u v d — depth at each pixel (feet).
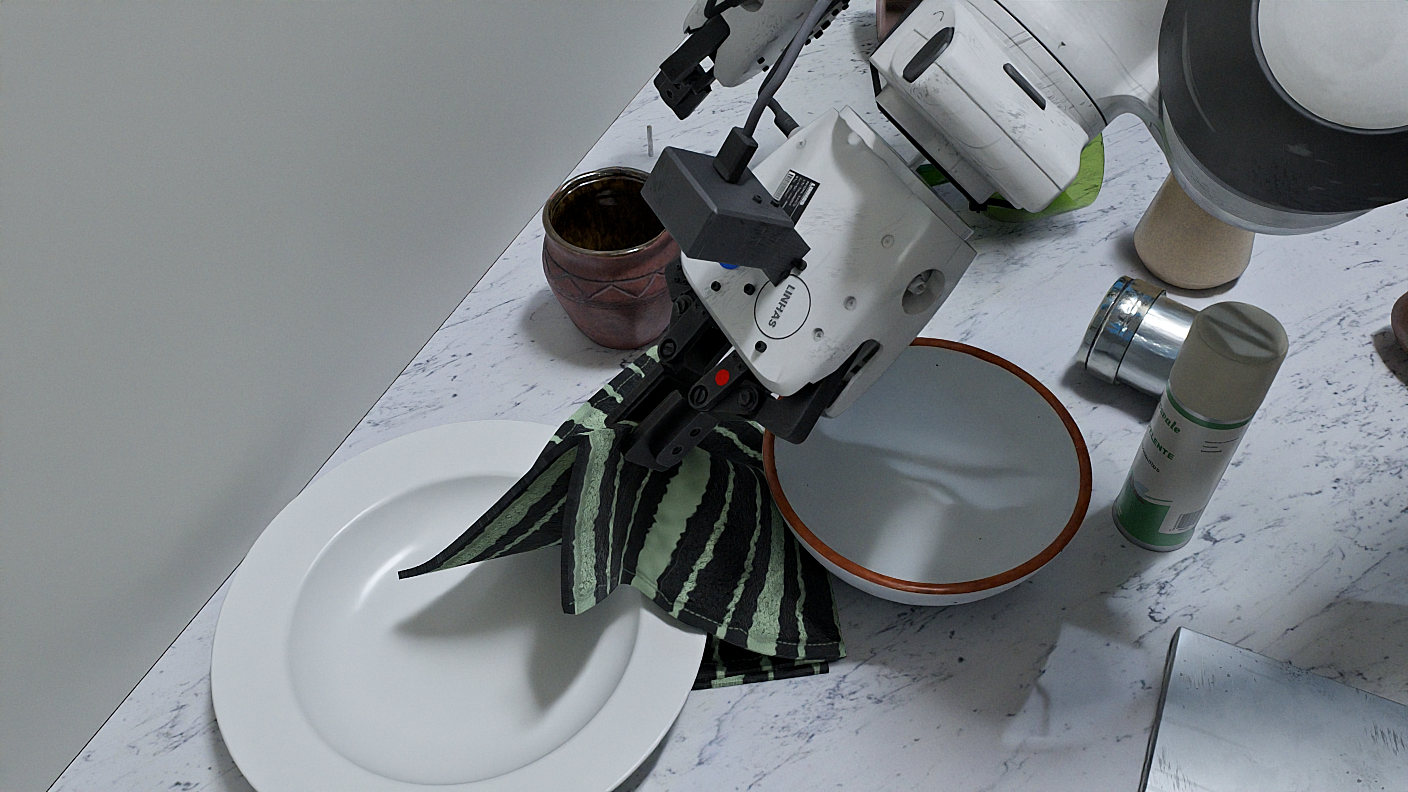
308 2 1.783
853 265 1.496
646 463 1.711
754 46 2.092
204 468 1.894
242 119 1.731
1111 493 2.128
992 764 1.795
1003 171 1.293
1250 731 1.790
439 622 1.949
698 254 1.387
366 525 2.002
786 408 1.567
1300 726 1.794
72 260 1.529
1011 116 1.270
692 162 1.420
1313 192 1.100
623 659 1.842
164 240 1.664
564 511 1.622
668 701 1.740
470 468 2.055
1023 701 1.862
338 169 1.972
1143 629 1.944
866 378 1.581
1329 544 2.048
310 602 1.911
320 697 1.822
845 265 1.502
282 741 1.718
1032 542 1.917
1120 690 1.872
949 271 1.515
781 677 1.890
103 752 1.833
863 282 1.486
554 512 1.769
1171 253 2.412
